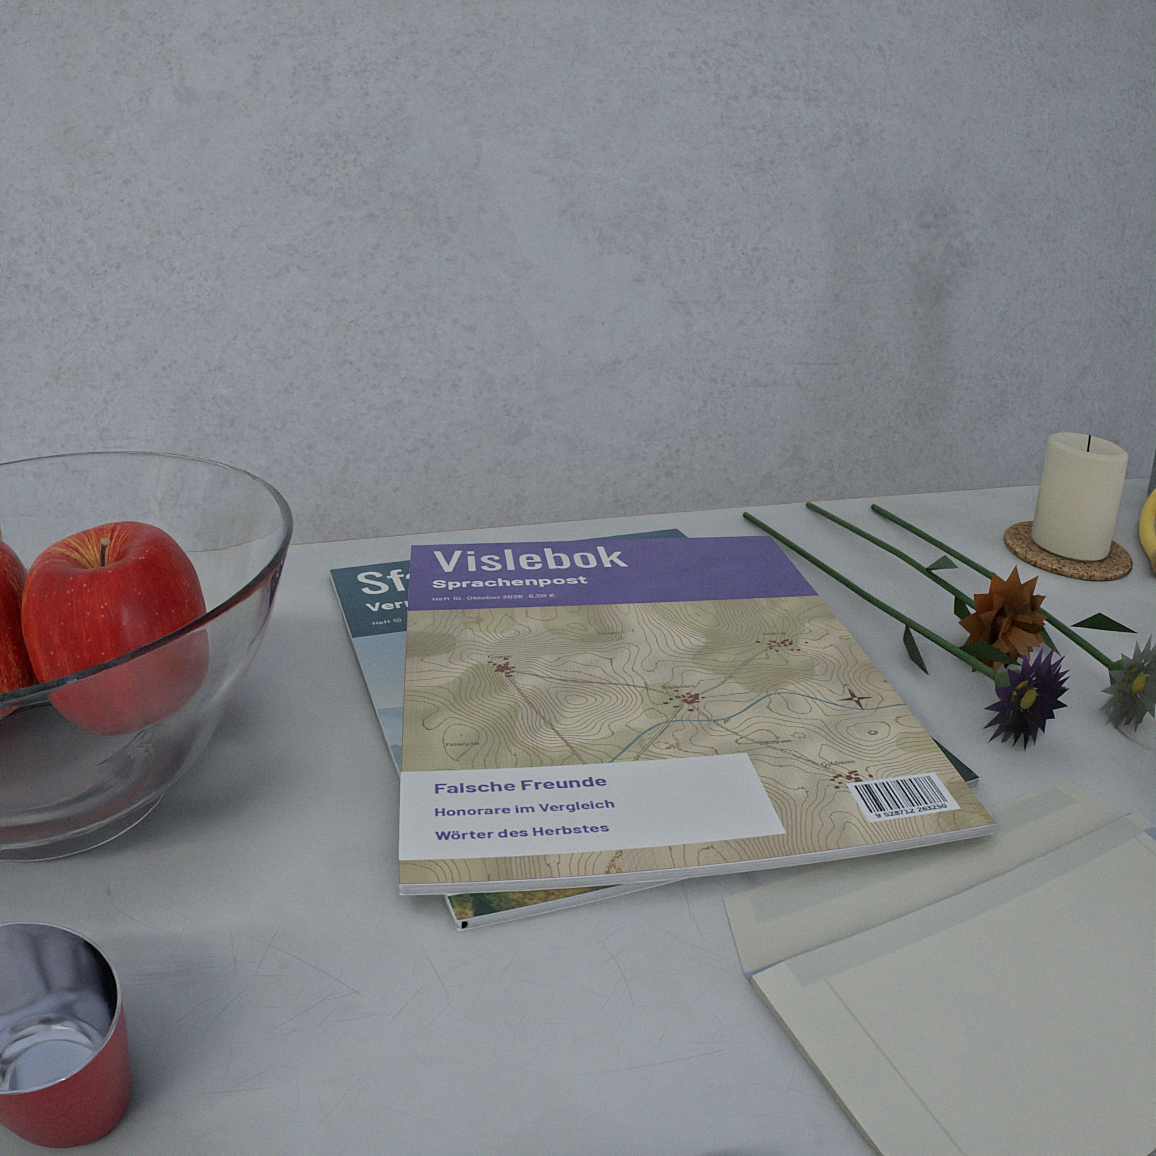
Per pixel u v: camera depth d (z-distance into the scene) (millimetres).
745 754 360
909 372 1117
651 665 423
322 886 297
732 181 965
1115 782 347
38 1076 199
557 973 267
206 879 295
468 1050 237
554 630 452
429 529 1021
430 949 274
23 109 730
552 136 897
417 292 922
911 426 1147
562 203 927
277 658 438
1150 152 1099
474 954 273
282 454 944
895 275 1061
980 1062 220
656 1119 216
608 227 949
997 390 1166
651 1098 223
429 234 902
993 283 1104
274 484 953
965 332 1119
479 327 953
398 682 413
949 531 613
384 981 260
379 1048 235
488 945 277
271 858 308
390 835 325
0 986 208
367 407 952
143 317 850
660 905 296
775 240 1004
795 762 354
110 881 287
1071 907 275
